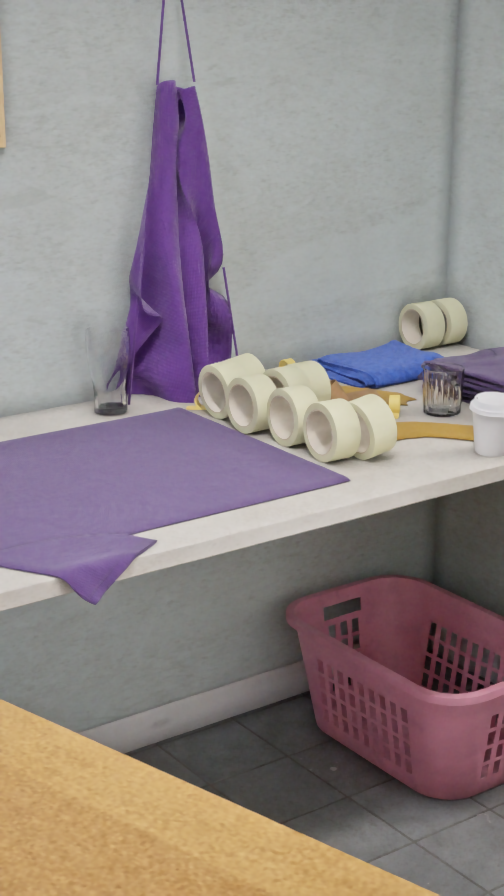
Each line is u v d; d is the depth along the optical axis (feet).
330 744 10.562
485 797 9.886
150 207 9.287
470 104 10.624
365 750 10.310
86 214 9.194
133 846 4.274
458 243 10.977
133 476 8.052
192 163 9.367
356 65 10.143
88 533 7.225
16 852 4.243
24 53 8.680
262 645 10.983
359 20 10.061
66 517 7.438
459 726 9.533
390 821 9.600
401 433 8.830
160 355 9.532
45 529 7.276
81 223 9.189
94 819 4.410
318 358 10.242
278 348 10.363
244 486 7.900
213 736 10.667
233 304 10.037
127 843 4.289
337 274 10.511
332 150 10.205
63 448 8.526
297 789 9.975
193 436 8.757
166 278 9.369
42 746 4.828
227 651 10.794
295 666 11.206
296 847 4.272
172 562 7.104
